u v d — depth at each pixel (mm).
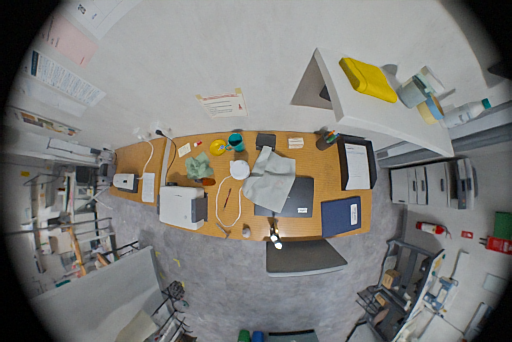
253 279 1137
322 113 384
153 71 160
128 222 1298
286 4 70
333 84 128
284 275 335
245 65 206
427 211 697
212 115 421
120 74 118
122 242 1256
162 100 276
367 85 104
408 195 828
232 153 558
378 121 117
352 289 1016
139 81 169
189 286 1137
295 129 544
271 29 118
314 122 459
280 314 1031
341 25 84
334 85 127
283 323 996
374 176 460
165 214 435
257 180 511
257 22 105
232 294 1112
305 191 497
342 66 126
